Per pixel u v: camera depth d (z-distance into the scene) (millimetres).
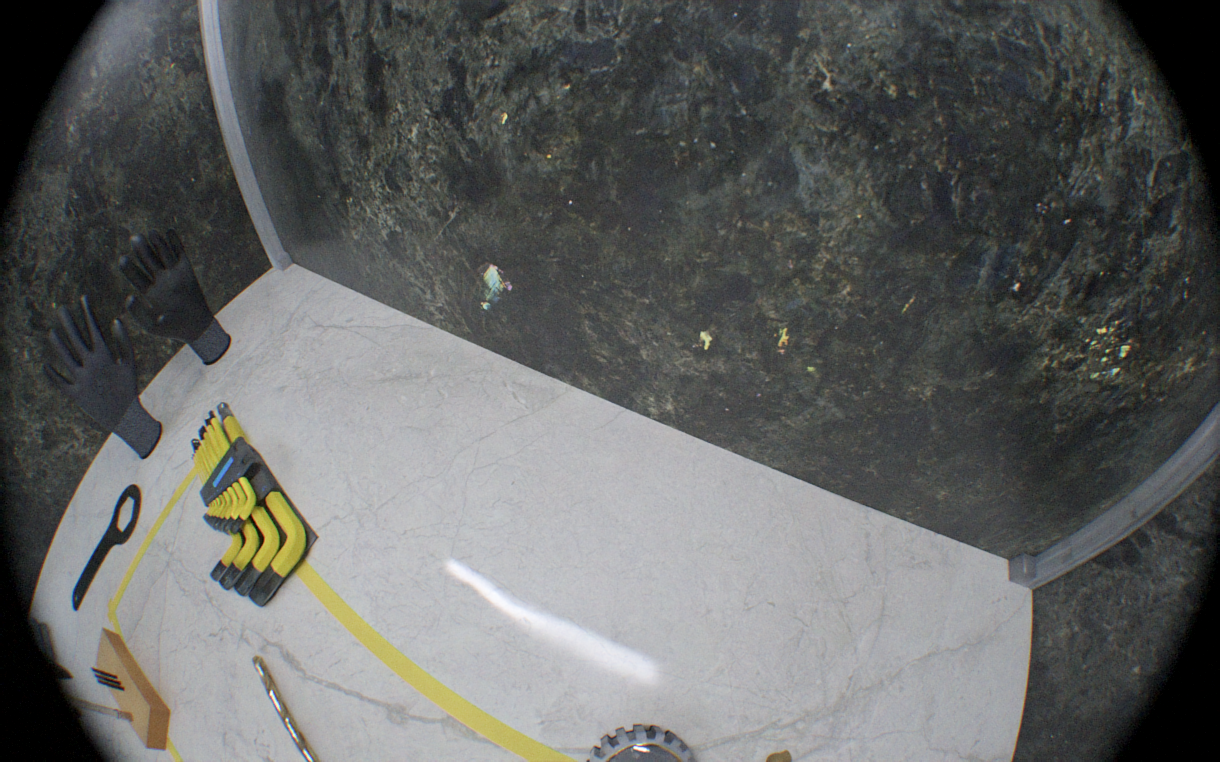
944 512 260
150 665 105
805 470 314
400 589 243
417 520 283
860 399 237
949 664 192
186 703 104
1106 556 122
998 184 105
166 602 161
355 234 381
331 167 313
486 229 288
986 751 114
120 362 210
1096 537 138
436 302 397
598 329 313
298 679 172
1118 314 82
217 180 354
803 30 110
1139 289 63
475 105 208
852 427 256
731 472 331
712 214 203
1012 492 202
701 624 244
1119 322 83
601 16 141
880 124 124
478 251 311
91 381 156
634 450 342
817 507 308
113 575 138
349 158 292
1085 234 81
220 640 166
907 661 204
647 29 139
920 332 182
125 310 258
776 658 223
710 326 260
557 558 274
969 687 169
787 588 260
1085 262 88
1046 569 194
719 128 165
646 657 227
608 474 325
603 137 196
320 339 416
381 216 335
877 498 293
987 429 189
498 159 235
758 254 206
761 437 312
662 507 307
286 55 211
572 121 195
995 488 212
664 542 287
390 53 192
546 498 307
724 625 243
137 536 187
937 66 88
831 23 101
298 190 374
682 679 216
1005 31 52
